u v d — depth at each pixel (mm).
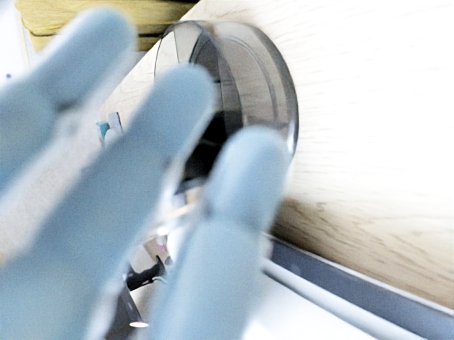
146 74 364
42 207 931
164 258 733
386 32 98
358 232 149
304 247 196
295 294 159
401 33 93
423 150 103
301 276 156
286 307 154
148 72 354
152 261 1036
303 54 140
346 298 128
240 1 163
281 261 169
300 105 155
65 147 960
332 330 127
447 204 100
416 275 122
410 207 116
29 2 269
